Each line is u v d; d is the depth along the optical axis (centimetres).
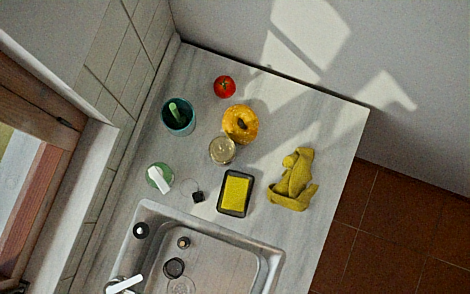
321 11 106.3
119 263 144.7
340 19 106.7
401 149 191.0
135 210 147.0
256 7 116.1
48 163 113.5
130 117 136.5
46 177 113.1
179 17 140.6
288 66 147.0
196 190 147.7
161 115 138.4
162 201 147.3
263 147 149.4
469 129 143.0
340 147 149.4
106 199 141.4
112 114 119.3
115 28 100.3
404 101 140.2
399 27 100.8
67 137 113.1
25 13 65.6
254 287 159.0
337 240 234.5
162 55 146.5
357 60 124.5
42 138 100.0
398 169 226.2
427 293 231.4
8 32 63.3
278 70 153.8
